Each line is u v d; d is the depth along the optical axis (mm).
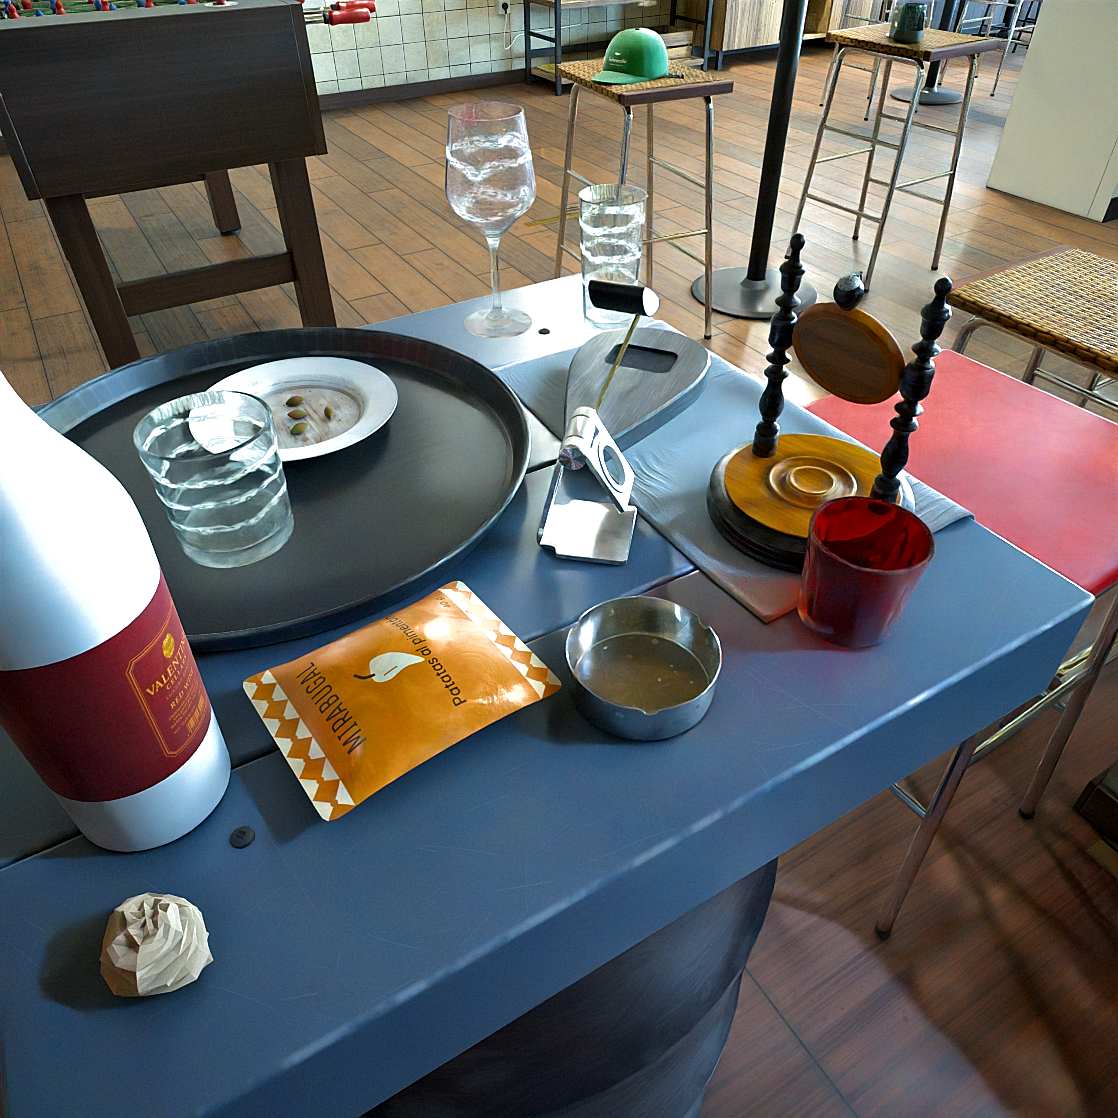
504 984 395
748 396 722
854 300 475
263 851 403
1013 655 509
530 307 869
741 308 2905
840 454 602
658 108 5145
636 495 616
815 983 1214
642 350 744
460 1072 581
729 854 451
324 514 596
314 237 2541
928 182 4002
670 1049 661
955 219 3615
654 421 669
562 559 564
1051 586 540
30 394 2537
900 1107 1095
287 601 528
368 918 377
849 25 6279
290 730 434
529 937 380
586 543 569
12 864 400
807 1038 1159
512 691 446
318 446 636
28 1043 340
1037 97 3620
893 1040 1156
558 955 409
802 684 479
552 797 424
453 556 532
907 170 4148
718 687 478
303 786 409
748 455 605
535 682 456
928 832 1119
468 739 452
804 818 480
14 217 3743
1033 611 523
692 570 559
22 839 409
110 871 396
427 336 820
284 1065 333
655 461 650
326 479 629
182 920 353
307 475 633
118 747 353
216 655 501
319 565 554
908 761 519
